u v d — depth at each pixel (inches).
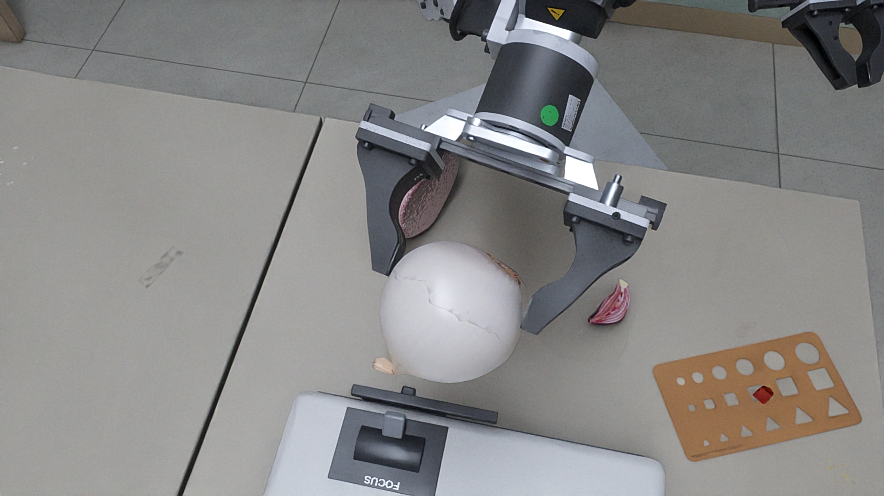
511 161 15.56
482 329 14.03
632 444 24.83
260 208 30.03
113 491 24.06
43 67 74.54
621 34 76.84
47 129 32.32
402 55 75.30
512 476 20.51
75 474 24.36
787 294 27.85
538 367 26.32
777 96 72.13
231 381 26.07
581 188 15.00
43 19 78.34
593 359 26.47
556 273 28.37
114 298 27.85
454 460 20.75
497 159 15.62
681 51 75.48
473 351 14.14
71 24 77.91
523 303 27.68
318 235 29.33
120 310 27.58
